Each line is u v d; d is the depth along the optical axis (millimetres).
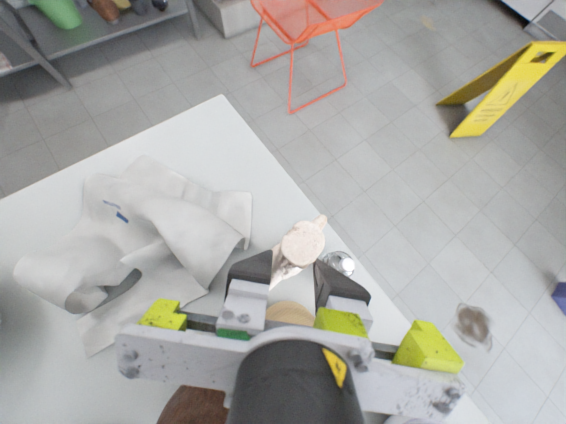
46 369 276
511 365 1130
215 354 89
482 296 1230
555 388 1115
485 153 1564
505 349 1152
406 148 1509
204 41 1644
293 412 62
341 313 103
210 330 111
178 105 1439
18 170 1202
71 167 363
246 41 1687
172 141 396
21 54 1221
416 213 1357
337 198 1337
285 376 72
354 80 1667
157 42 1596
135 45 1567
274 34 1742
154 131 399
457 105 1689
